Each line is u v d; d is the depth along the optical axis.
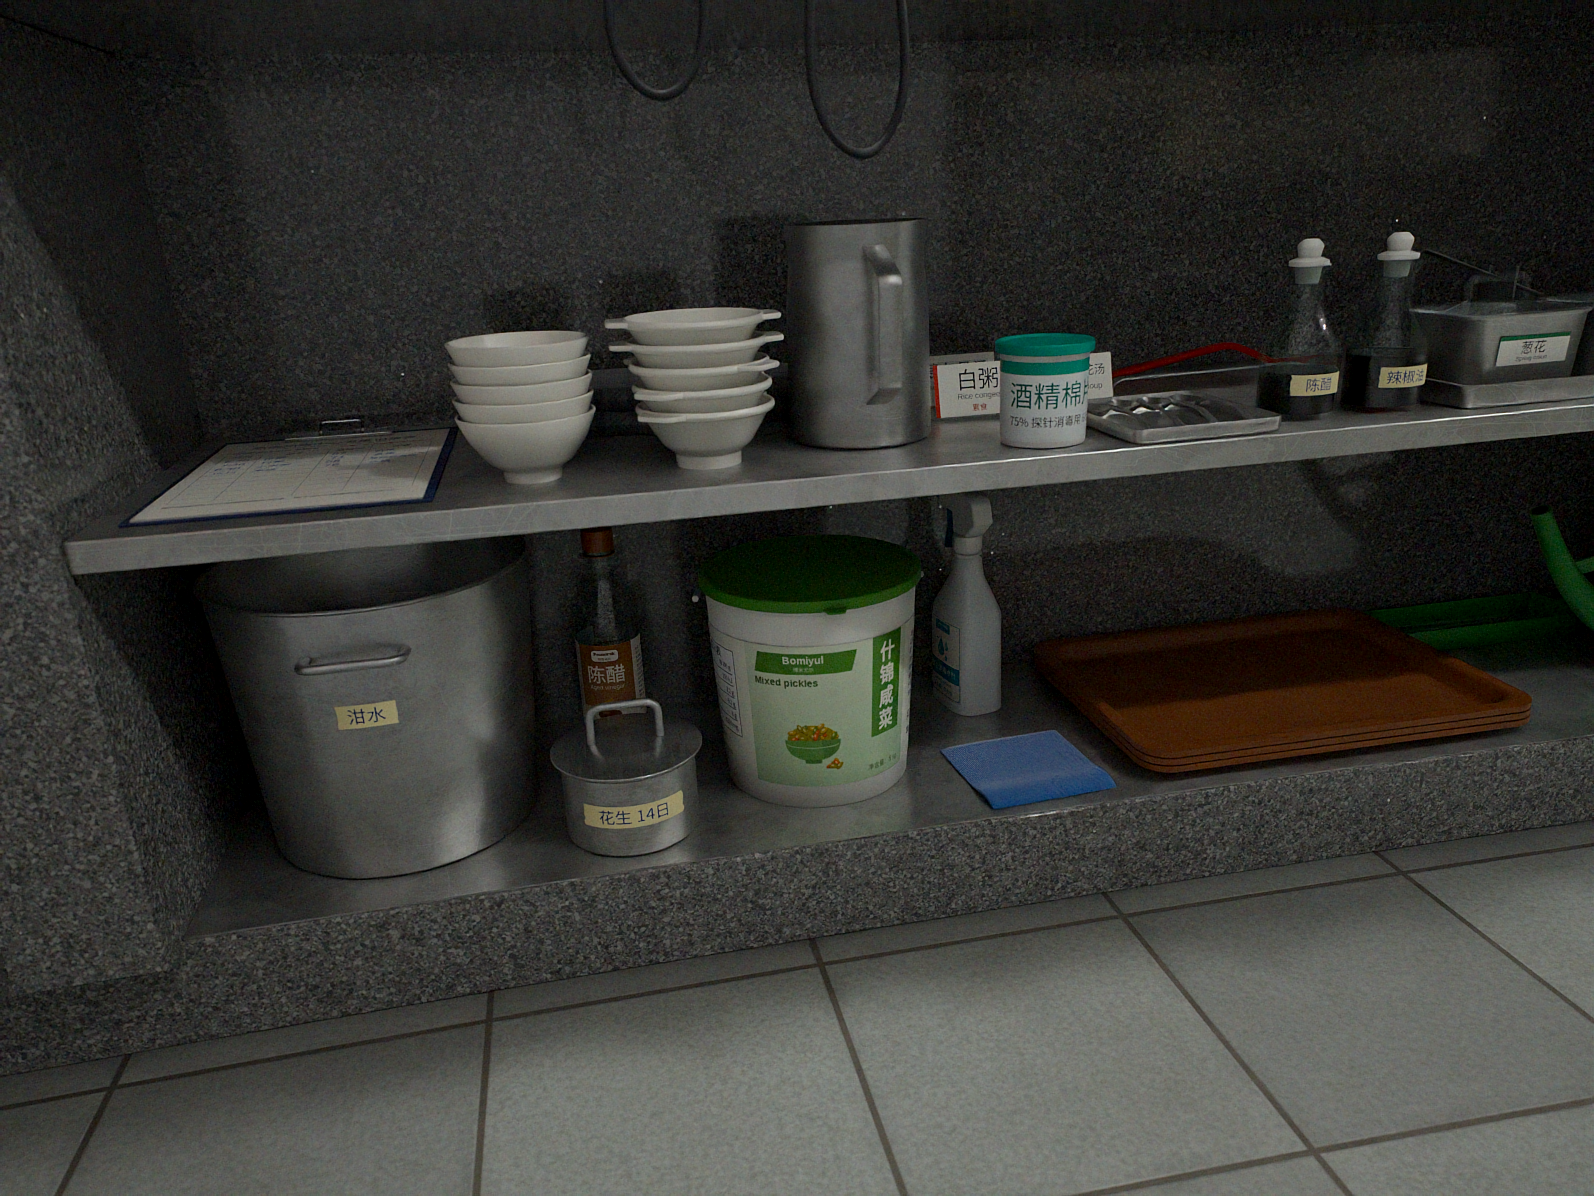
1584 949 1.080
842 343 1.014
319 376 1.223
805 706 1.124
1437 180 1.401
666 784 1.087
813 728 1.132
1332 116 1.351
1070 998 1.038
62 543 0.862
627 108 1.201
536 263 1.230
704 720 1.373
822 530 1.386
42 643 0.870
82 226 0.969
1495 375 1.101
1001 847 1.145
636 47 1.166
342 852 1.070
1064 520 1.445
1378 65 1.343
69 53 0.990
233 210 1.160
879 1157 0.880
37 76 0.921
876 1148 0.888
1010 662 1.493
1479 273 1.344
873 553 1.218
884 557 1.203
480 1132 0.922
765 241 1.269
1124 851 1.175
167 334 1.142
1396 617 1.546
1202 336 1.404
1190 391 1.172
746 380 0.972
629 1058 0.991
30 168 0.887
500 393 0.922
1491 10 1.270
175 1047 1.035
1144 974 1.066
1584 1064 0.947
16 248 0.847
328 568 1.227
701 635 1.398
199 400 1.208
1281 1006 1.019
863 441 1.039
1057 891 1.175
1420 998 1.024
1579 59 1.389
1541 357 1.102
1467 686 1.316
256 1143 0.925
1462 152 1.396
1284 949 1.092
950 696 1.362
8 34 0.881
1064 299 1.356
